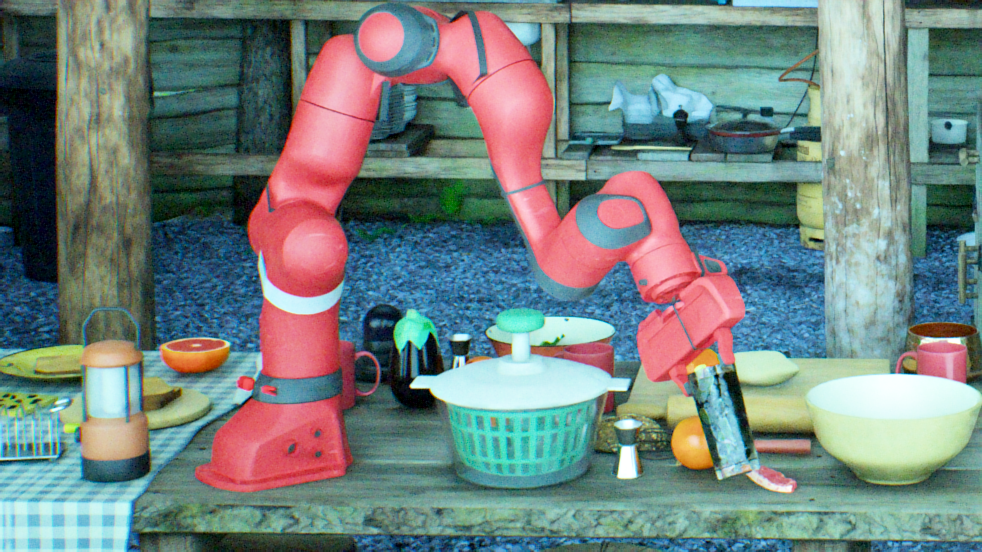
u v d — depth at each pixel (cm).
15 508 339.2
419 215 940.9
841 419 346.0
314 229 343.6
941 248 901.0
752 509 342.5
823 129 704.2
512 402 343.4
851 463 350.1
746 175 876.5
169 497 342.1
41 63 811.7
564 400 345.5
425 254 877.0
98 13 689.6
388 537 562.9
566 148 882.1
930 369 391.7
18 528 339.4
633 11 866.9
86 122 693.9
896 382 368.6
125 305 704.5
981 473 359.4
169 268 846.6
